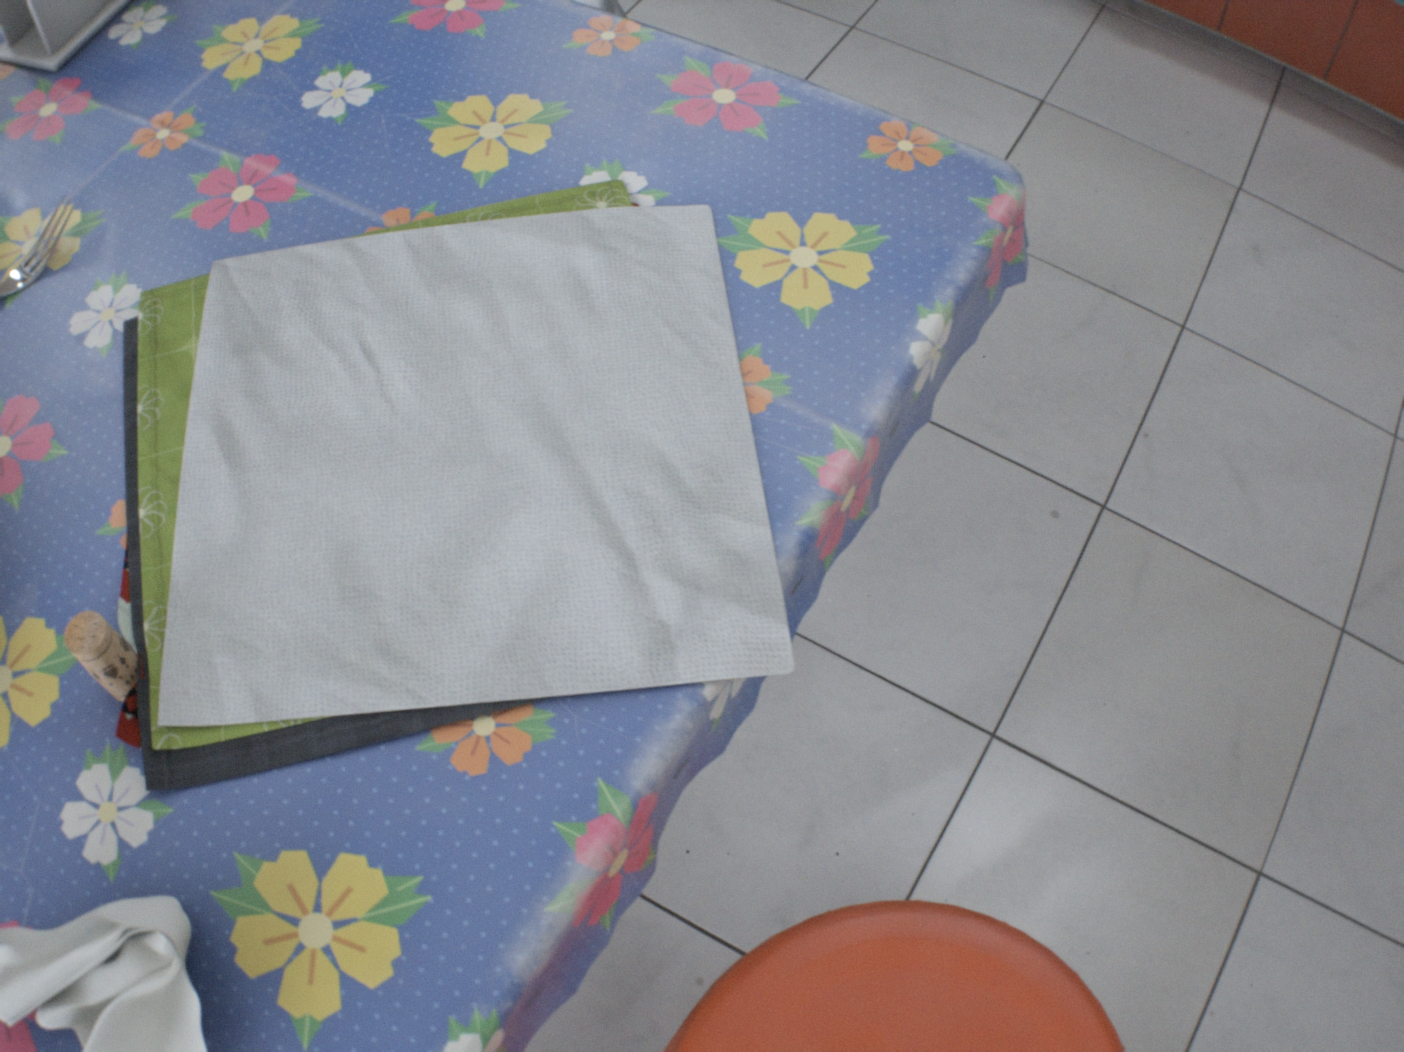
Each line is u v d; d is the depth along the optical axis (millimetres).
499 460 531
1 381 562
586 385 551
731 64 672
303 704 474
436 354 560
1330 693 1285
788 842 1211
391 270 587
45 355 570
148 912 401
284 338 566
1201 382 1502
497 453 533
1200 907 1169
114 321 580
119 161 642
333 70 676
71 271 599
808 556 527
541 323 569
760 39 1833
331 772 464
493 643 488
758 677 536
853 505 561
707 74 668
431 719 474
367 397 548
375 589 499
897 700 1287
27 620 495
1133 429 1464
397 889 442
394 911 437
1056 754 1256
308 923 434
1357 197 1694
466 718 474
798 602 548
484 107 654
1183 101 1787
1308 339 1544
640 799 462
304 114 656
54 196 630
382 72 673
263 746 467
